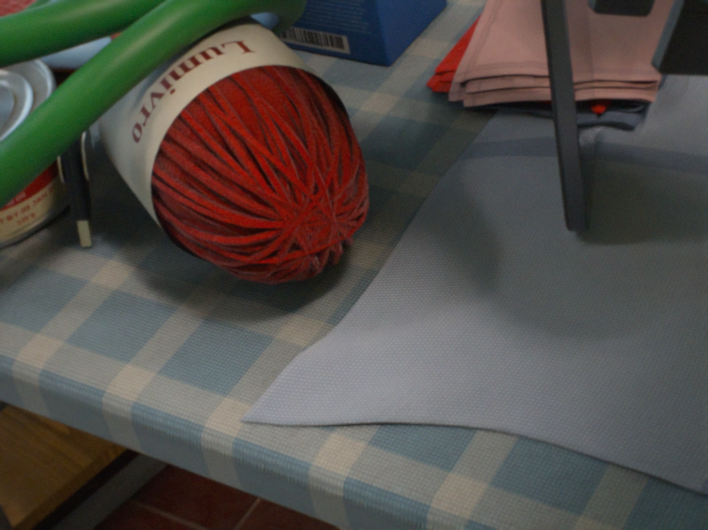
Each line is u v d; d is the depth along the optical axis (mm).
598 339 484
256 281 516
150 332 529
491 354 488
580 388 468
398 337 500
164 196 511
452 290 516
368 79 635
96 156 626
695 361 469
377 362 493
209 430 487
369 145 596
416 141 592
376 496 452
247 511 1622
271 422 481
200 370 508
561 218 537
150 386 506
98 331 534
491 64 601
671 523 421
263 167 480
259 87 502
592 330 488
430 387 479
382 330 505
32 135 499
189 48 519
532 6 633
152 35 502
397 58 644
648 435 447
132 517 1643
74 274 564
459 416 468
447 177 568
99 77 497
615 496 433
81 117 499
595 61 590
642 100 569
